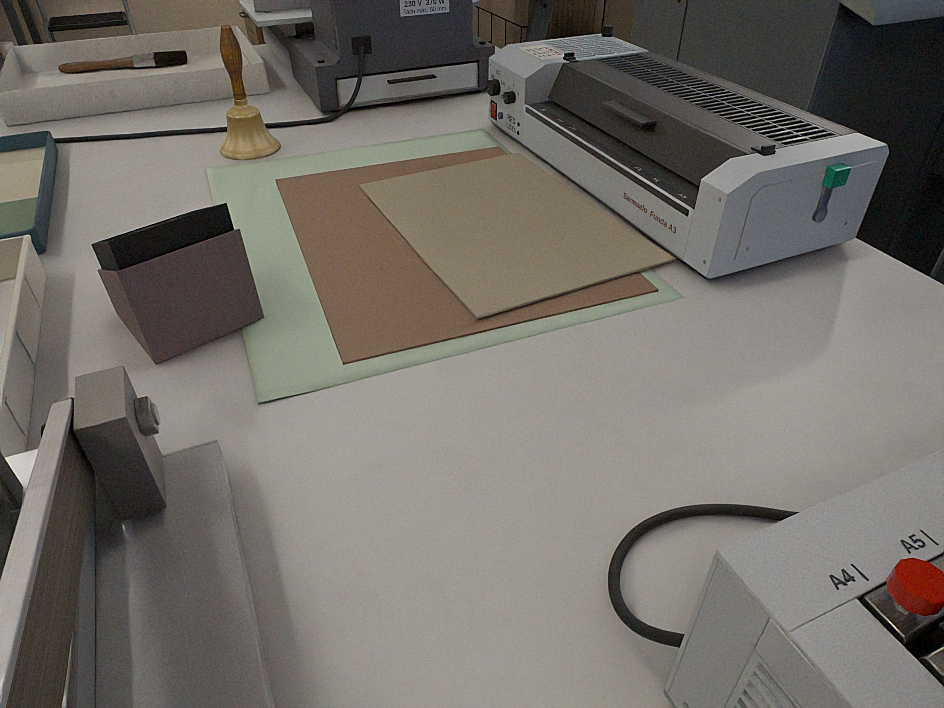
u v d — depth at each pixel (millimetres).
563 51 914
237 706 309
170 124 1014
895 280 657
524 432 491
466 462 468
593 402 517
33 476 300
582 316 609
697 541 416
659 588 390
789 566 252
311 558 406
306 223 749
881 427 495
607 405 514
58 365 554
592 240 710
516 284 640
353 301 624
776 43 1517
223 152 910
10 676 207
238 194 814
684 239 656
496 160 879
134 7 3805
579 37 977
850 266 679
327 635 367
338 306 618
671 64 865
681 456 472
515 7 4354
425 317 603
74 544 305
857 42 1435
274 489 449
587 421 501
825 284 652
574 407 513
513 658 357
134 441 364
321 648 361
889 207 1831
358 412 509
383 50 1020
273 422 500
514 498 443
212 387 532
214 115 1046
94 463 361
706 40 1707
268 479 456
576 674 350
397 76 1052
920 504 276
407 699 340
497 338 583
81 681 301
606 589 389
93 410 356
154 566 368
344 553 409
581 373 545
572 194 801
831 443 482
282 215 771
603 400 519
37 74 1215
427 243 706
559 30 4080
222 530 387
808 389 529
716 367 551
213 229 535
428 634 368
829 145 638
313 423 499
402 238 721
